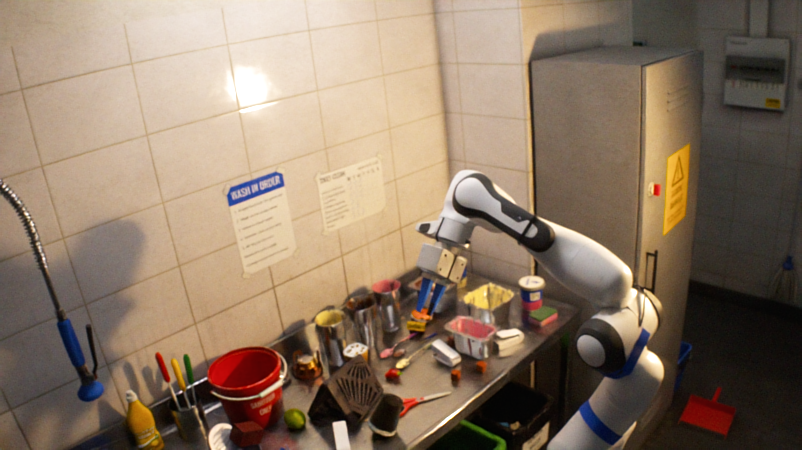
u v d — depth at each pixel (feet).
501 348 6.370
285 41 5.777
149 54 4.836
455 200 4.072
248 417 5.425
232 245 5.855
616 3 7.800
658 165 6.153
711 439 8.225
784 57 9.126
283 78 5.860
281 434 5.460
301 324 6.698
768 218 10.566
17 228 4.341
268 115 5.834
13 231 4.322
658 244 6.631
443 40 7.226
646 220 6.191
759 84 9.636
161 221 5.260
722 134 10.756
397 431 5.346
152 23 4.786
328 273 6.829
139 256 5.170
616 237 6.434
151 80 4.905
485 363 6.038
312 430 5.479
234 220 5.810
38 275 4.535
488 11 6.573
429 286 4.344
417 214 7.687
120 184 4.910
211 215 5.620
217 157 5.535
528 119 6.748
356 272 7.138
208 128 5.403
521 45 6.418
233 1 5.276
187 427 5.349
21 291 4.451
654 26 11.030
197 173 5.422
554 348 7.696
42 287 4.576
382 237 7.325
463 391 5.796
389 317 6.937
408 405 5.637
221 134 5.513
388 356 6.543
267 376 5.949
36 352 4.624
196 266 5.612
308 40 5.965
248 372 5.957
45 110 4.316
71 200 4.625
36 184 4.387
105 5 4.460
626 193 6.155
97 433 5.120
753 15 9.364
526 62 6.506
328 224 6.672
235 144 5.643
